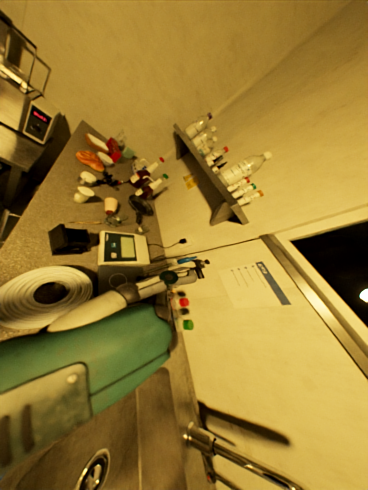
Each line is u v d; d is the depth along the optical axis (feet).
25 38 1.974
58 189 1.671
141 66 2.609
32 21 2.061
